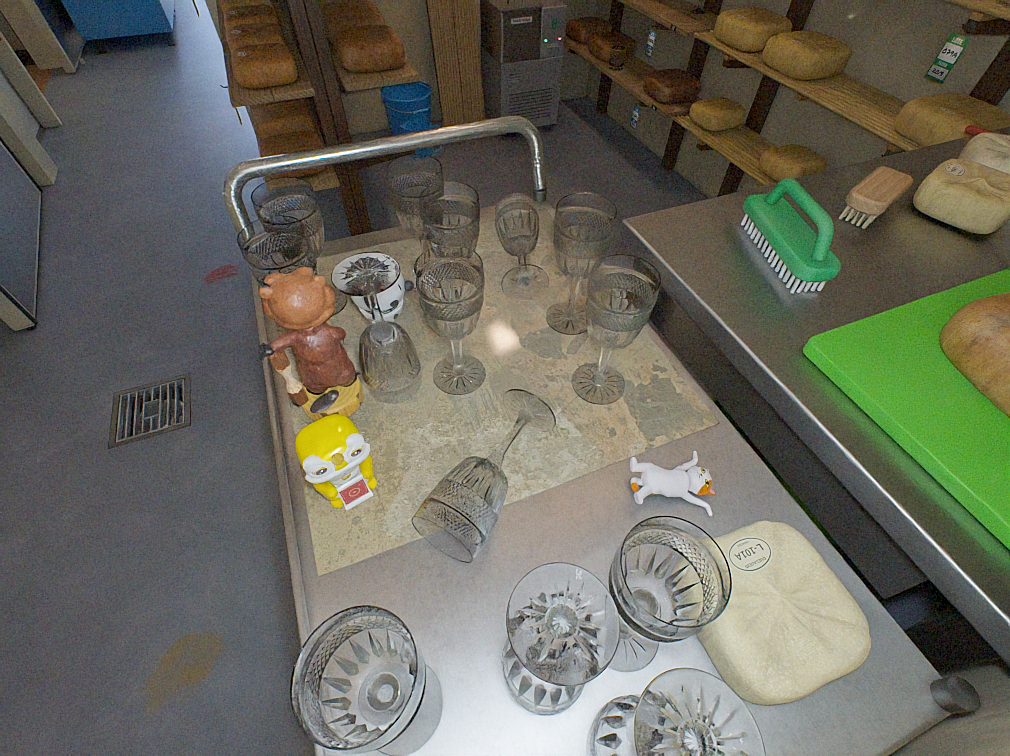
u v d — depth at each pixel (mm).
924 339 603
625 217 2371
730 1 2053
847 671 390
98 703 1120
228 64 1656
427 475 543
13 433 1563
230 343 1819
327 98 1735
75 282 2017
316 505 519
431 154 2640
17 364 1741
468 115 2771
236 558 1328
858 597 470
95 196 2416
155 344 1810
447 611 456
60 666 1164
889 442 533
